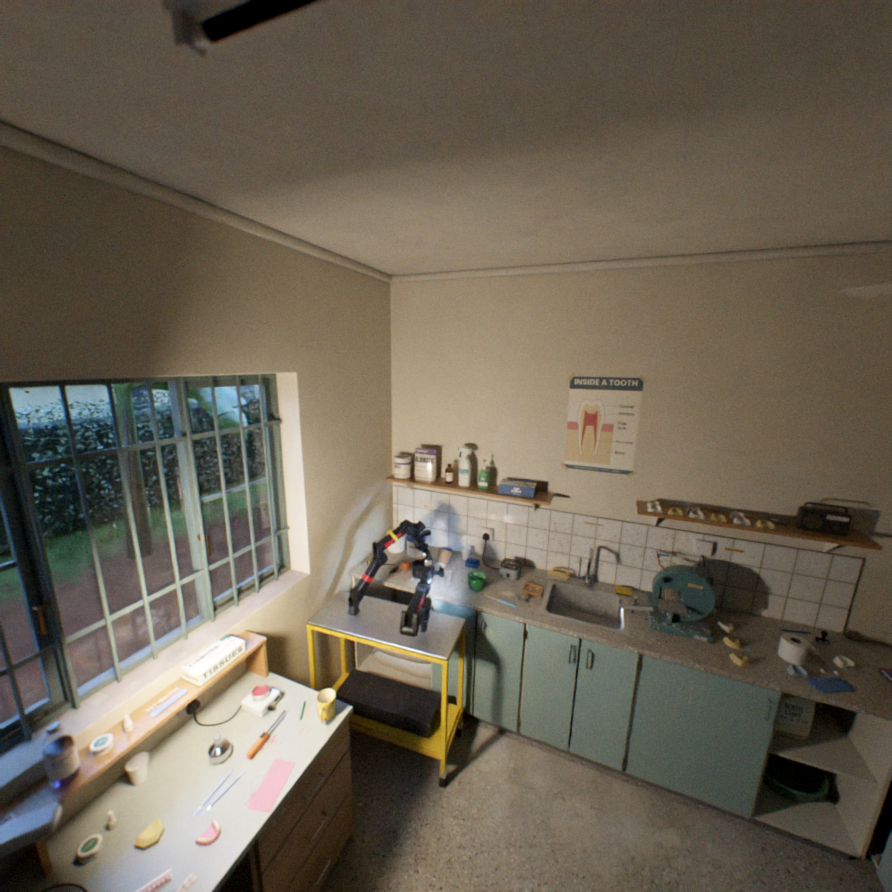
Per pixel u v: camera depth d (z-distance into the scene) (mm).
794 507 2175
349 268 2384
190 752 1567
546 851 1937
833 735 2024
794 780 2183
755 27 683
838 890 1814
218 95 890
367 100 897
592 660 2159
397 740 2268
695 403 2257
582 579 2616
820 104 880
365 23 691
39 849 1165
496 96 875
